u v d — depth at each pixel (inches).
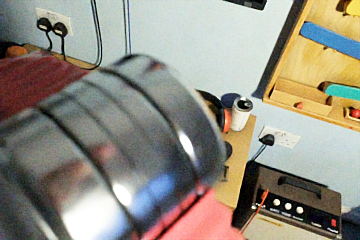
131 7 42.38
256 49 41.04
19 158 5.29
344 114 41.47
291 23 36.94
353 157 50.06
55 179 5.23
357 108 42.09
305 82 41.65
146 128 6.11
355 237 61.16
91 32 48.07
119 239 5.68
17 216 57.08
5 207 57.84
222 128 43.50
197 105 6.74
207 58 44.68
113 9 43.57
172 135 6.33
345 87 37.93
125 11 43.18
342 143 48.57
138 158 5.89
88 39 49.37
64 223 5.11
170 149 6.25
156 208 6.24
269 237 54.08
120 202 5.74
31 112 6.19
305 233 48.96
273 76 39.88
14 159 5.30
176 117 6.45
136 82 6.63
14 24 52.25
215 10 38.79
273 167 58.65
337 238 47.05
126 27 45.19
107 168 5.60
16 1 48.27
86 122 5.86
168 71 6.91
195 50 44.31
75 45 51.31
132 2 41.75
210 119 6.86
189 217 7.04
